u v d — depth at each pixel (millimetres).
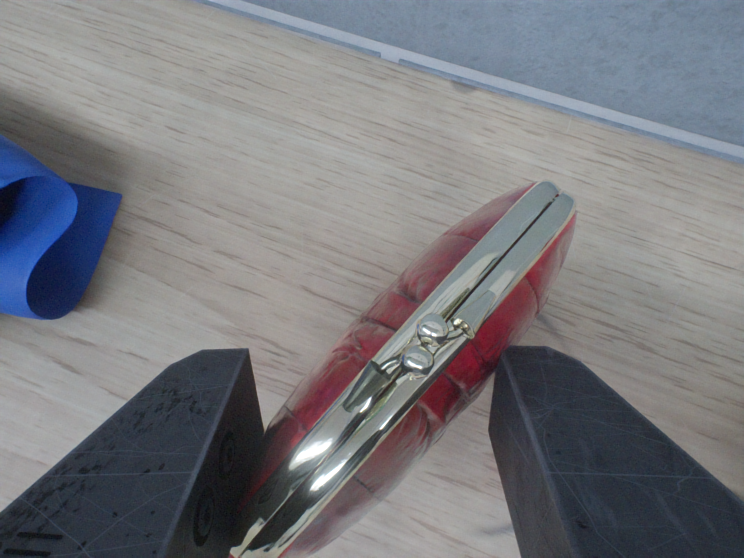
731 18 137
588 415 80
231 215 186
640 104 179
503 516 155
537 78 185
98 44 208
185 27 209
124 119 198
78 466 75
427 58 201
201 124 196
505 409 93
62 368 172
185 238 184
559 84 184
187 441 78
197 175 190
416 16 178
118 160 193
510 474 90
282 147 192
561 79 181
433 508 157
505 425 93
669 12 142
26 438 167
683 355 167
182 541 67
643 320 170
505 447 93
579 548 60
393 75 199
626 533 62
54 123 199
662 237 178
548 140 189
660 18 144
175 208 187
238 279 179
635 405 163
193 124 196
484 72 192
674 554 60
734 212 179
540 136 190
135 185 190
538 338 170
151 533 64
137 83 202
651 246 177
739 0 132
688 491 67
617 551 60
